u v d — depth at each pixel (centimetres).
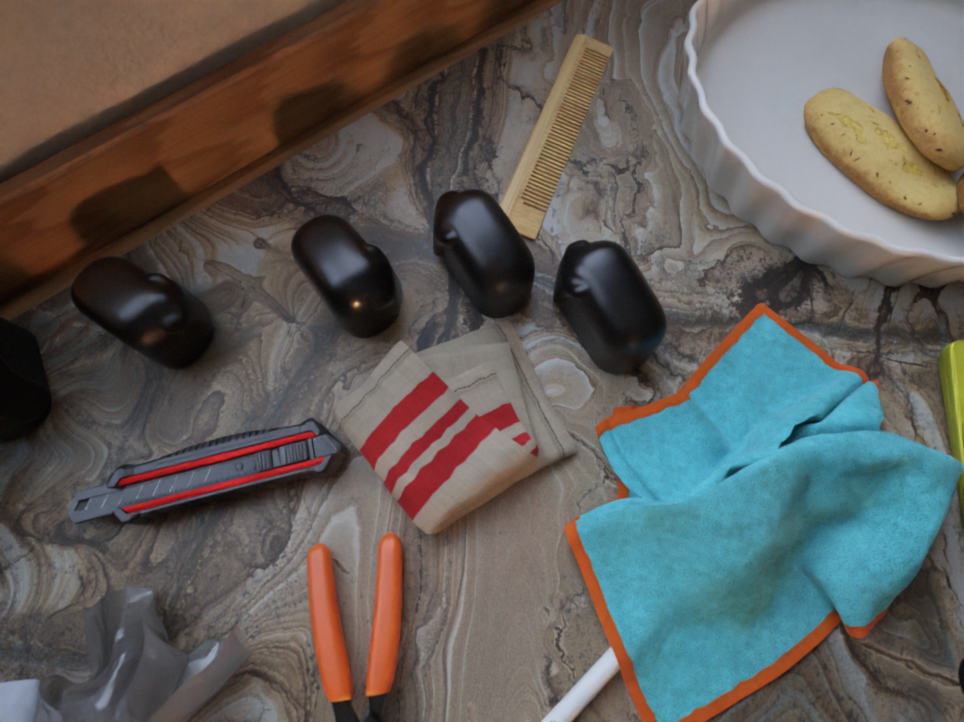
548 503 32.7
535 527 32.2
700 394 34.6
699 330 36.4
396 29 40.5
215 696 29.5
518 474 32.4
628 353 32.0
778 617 30.1
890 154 37.9
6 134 32.7
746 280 37.6
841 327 36.3
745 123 41.6
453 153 41.8
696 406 34.4
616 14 46.6
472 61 45.0
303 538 32.2
